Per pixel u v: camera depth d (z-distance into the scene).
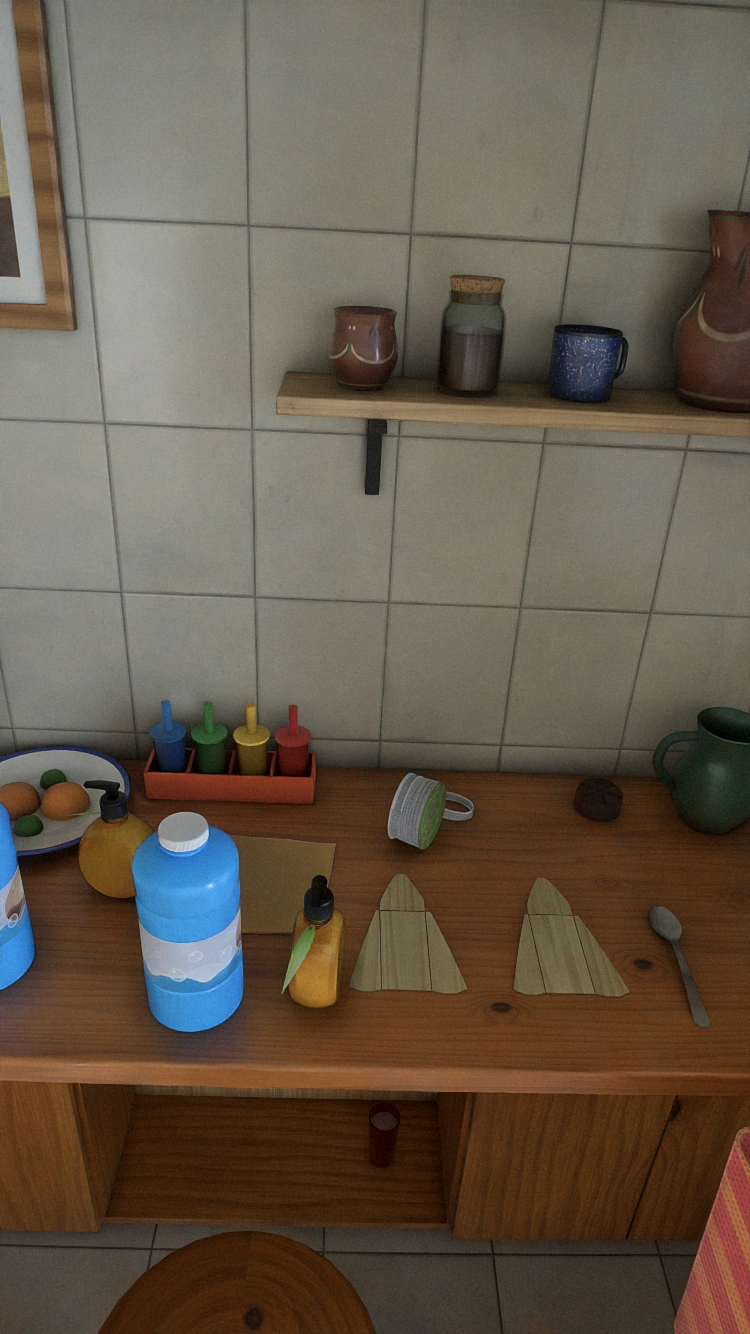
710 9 0.952
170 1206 1.627
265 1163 1.710
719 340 0.989
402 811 1.223
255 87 0.984
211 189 1.033
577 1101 1.417
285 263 1.074
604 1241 1.691
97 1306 1.548
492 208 1.047
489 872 1.229
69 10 0.946
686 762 1.310
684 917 1.168
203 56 0.968
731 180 1.034
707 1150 1.489
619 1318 1.572
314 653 1.340
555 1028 1.000
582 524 1.244
